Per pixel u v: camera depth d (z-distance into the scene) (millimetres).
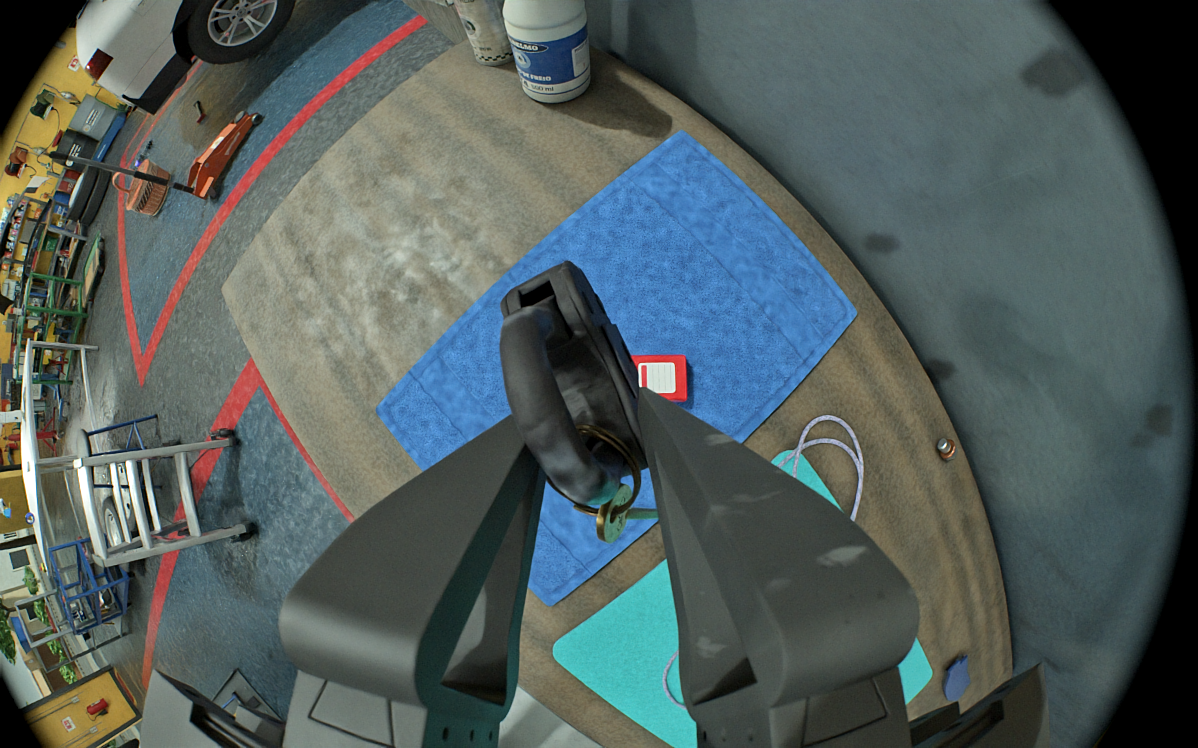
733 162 303
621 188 308
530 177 319
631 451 106
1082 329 84
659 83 318
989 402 224
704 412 306
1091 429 94
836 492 300
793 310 298
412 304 329
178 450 1023
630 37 276
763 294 300
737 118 284
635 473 99
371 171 333
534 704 353
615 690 317
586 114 313
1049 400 142
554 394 70
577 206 316
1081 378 97
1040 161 61
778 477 54
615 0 234
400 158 330
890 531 294
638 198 307
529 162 319
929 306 245
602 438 99
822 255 298
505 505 61
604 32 292
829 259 297
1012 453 212
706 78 265
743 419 304
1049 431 150
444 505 54
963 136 108
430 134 327
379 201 332
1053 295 103
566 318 103
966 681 258
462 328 321
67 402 1619
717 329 304
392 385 332
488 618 66
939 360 271
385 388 333
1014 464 214
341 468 338
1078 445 114
